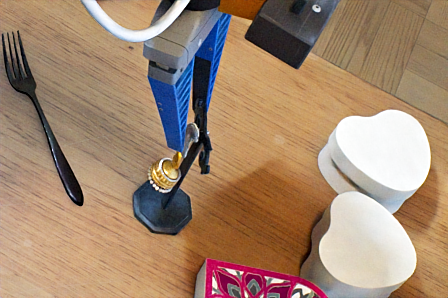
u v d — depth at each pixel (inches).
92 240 40.40
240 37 47.79
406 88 75.74
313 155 44.98
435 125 47.42
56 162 41.76
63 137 42.71
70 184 41.36
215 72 38.40
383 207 41.77
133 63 45.61
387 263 40.35
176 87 34.56
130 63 45.57
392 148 43.53
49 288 38.91
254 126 45.15
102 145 42.91
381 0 80.17
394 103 47.62
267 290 39.43
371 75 75.70
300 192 43.77
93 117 43.58
